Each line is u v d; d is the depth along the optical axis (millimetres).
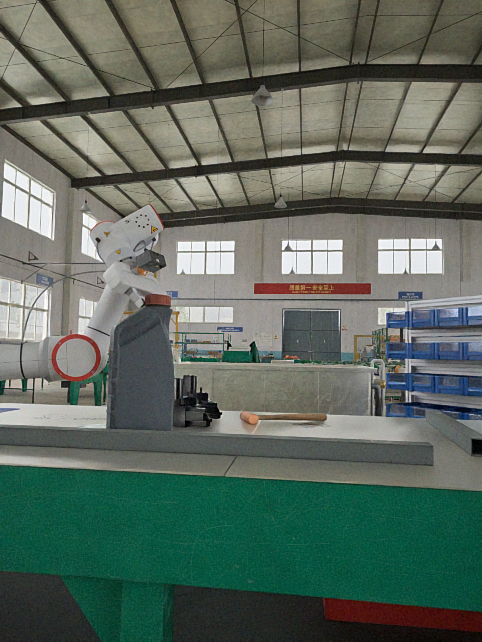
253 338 27696
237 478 877
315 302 27391
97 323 1375
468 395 2363
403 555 831
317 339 27596
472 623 1333
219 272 28358
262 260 27957
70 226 21344
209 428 1407
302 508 858
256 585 859
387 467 960
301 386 4109
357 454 1003
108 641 940
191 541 880
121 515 900
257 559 862
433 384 2520
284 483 865
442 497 829
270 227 28030
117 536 898
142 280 1272
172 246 28724
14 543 923
